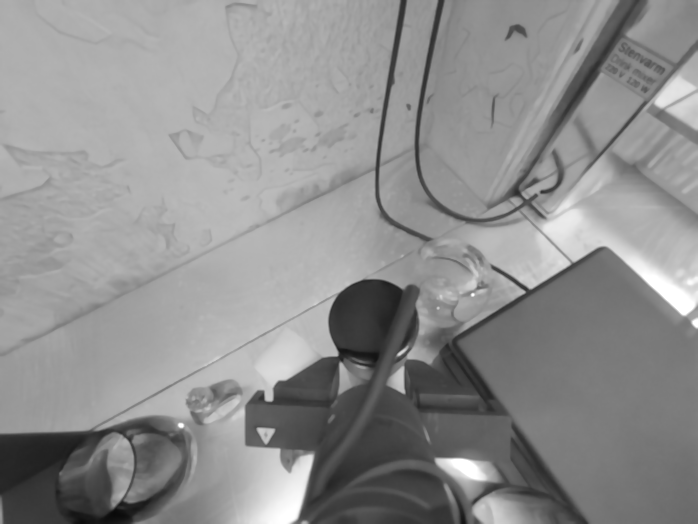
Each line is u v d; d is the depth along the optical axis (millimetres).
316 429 188
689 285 376
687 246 397
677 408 227
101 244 355
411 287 127
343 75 339
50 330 420
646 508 205
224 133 326
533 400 236
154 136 292
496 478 312
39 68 219
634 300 261
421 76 396
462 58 358
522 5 274
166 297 424
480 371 248
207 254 447
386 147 471
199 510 320
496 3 293
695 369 236
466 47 346
